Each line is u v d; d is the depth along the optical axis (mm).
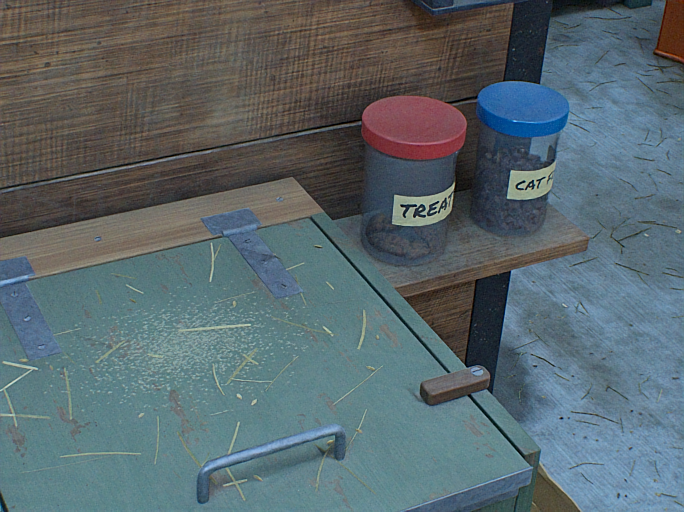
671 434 2415
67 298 1320
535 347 2617
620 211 3082
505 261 1575
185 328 1288
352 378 1236
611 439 2394
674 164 3290
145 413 1178
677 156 3327
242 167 1525
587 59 3798
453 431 1180
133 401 1191
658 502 2261
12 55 1315
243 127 1494
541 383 2521
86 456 1127
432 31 1549
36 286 1334
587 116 3490
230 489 1102
